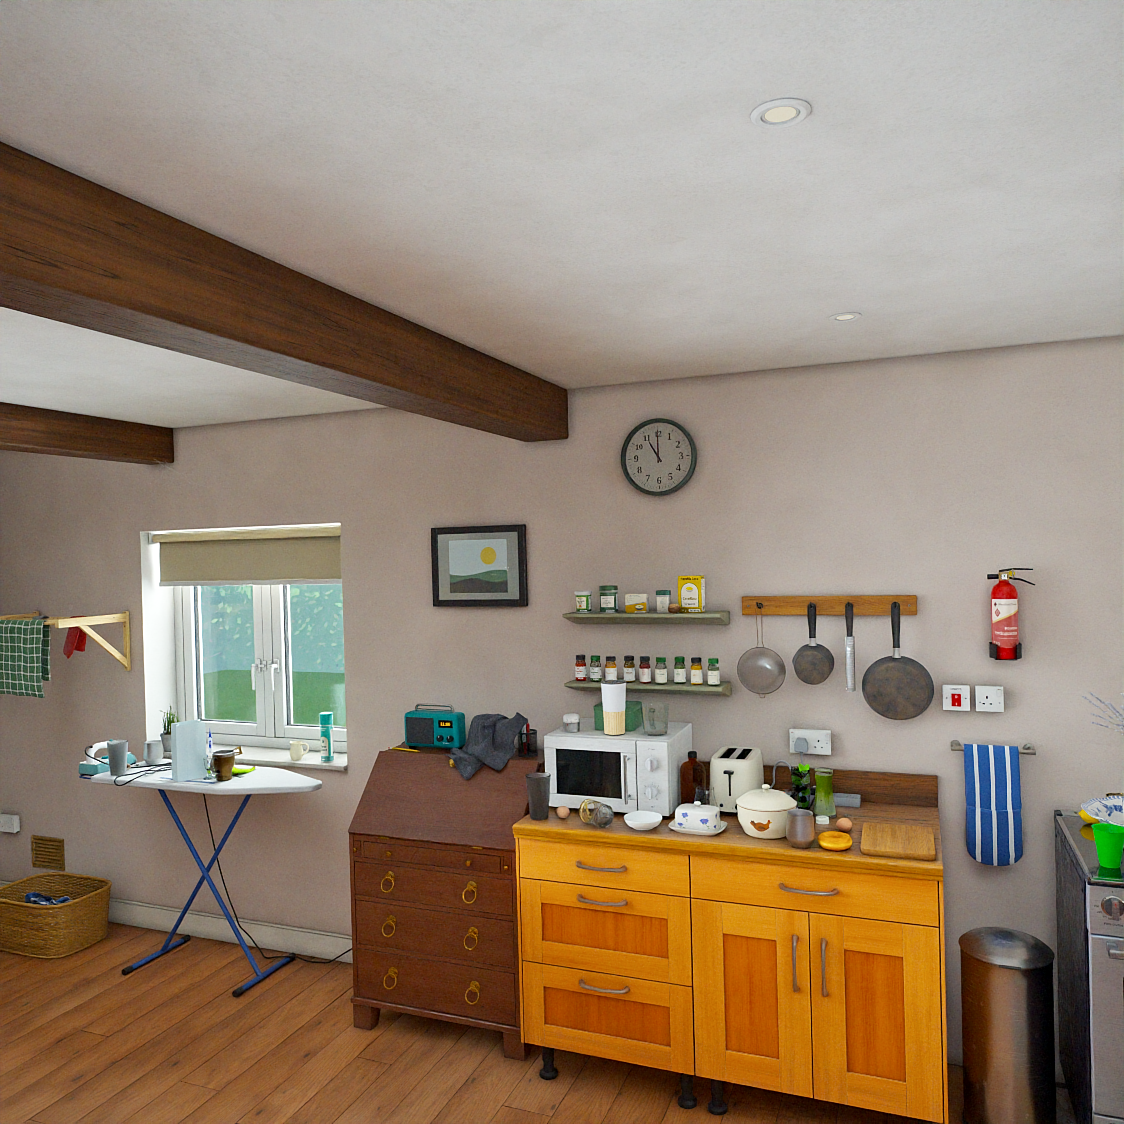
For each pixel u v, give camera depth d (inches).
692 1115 113.91
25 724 188.88
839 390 127.36
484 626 148.77
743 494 132.63
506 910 127.43
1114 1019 93.75
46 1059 130.78
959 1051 123.26
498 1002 128.19
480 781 135.41
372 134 54.76
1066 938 109.18
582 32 44.59
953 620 122.47
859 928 104.76
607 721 125.47
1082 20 44.69
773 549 131.18
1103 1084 94.24
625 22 43.84
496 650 148.04
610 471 140.16
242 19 42.78
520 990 121.06
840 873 105.41
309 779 152.80
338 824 160.24
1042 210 70.34
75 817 184.06
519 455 145.83
